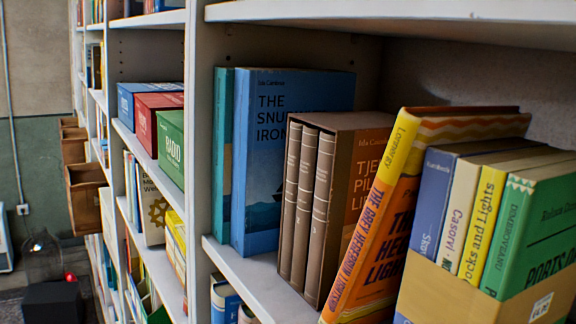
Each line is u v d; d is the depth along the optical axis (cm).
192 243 52.8
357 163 35.3
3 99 305.4
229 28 46.0
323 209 36.0
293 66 52.0
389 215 27.3
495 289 21.0
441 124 24.3
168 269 88.3
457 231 23.0
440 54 49.7
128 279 131.7
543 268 22.6
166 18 57.6
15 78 305.6
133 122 99.8
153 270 87.4
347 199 35.9
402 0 20.0
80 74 235.2
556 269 23.8
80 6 213.8
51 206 348.8
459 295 23.1
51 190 345.1
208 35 45.3
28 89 313.0
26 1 293.6
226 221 49.4
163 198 97.3
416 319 26.3
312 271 38.2
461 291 23.0
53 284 268.2
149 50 117.7
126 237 130.9
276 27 49.2
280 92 43.5
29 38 302.5
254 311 40.1
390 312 37.0
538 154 25.2
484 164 21.3
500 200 20.6
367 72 58.3
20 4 292.1
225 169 47.3
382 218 27.0
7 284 301.3
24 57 304.6
